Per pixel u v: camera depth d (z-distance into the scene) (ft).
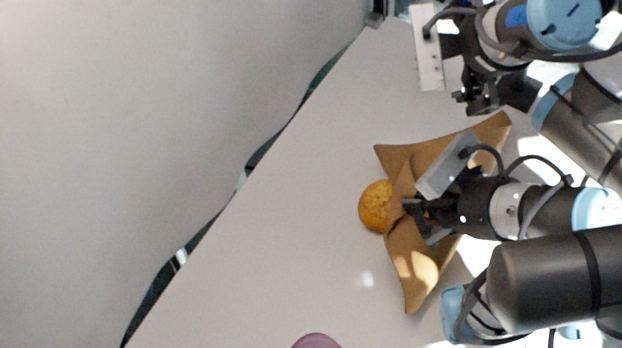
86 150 2.592
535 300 2.129
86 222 2.765
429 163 3.607
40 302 2.697
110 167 2.806
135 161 2.951
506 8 2.432
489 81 2.872
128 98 2.708
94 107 2.545
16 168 2.265
